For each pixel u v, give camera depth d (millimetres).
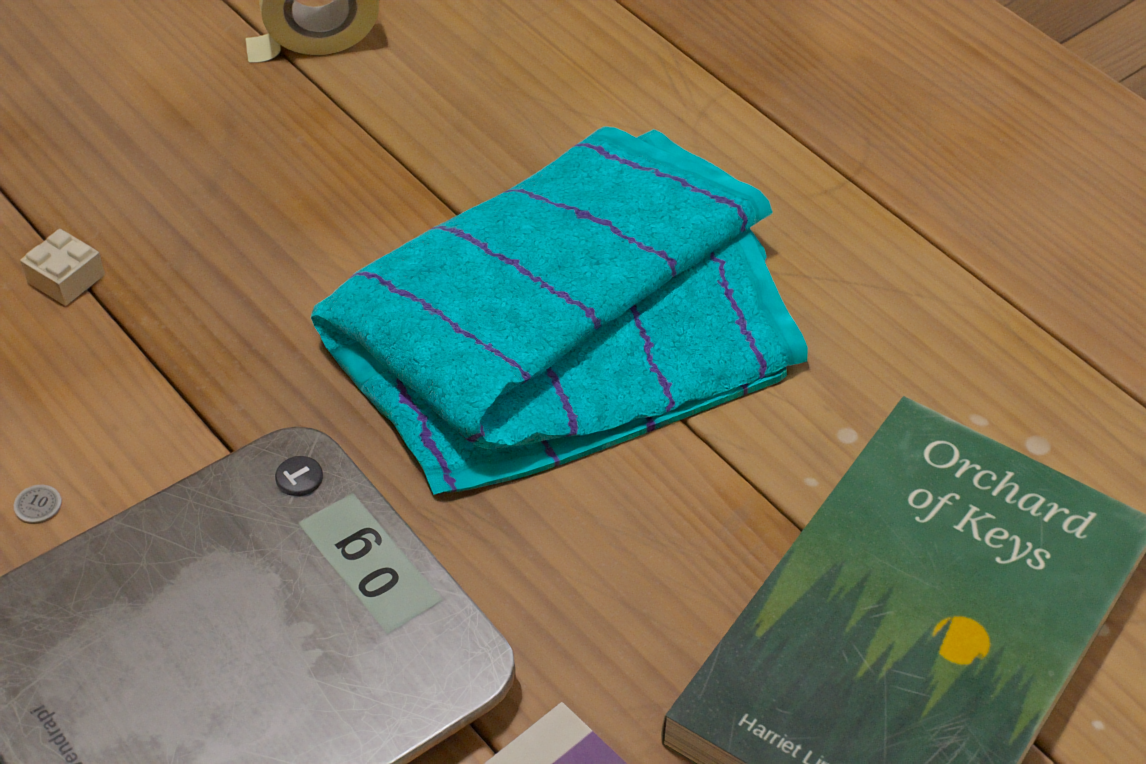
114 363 758
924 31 900
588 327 734
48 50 884
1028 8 2077
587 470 725
